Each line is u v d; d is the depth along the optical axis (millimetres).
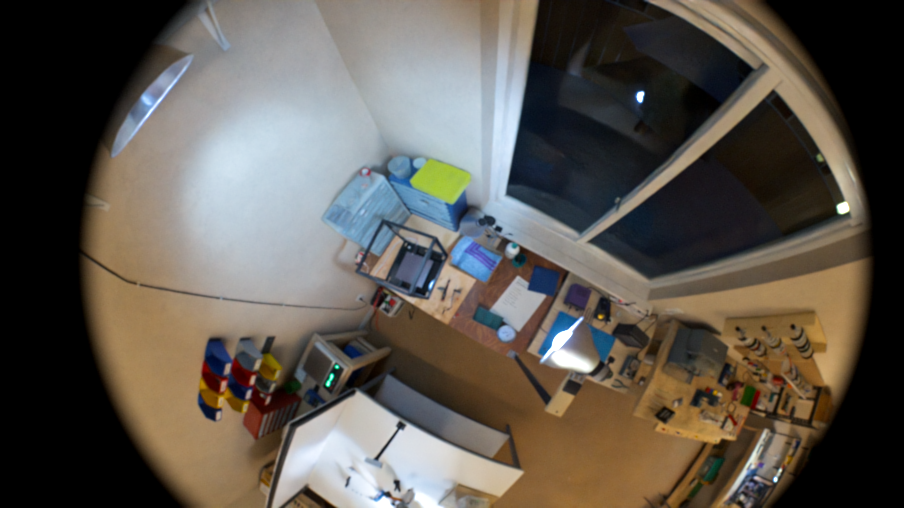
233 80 222
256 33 173
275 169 542
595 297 1188
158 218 189
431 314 1191
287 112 454
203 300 409
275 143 485
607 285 1095
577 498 1229
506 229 1200
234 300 554
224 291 502
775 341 334
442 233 1326
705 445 1185
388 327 1889
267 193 558
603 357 1079
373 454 950
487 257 1219
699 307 739
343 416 1030
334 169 806
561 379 1714
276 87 358
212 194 351
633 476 1243
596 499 1188
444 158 894
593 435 1505
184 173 231
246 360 620
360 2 243
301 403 1018
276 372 763
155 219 180
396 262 1272
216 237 417
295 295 925
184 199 261
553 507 1209
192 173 257
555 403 433
